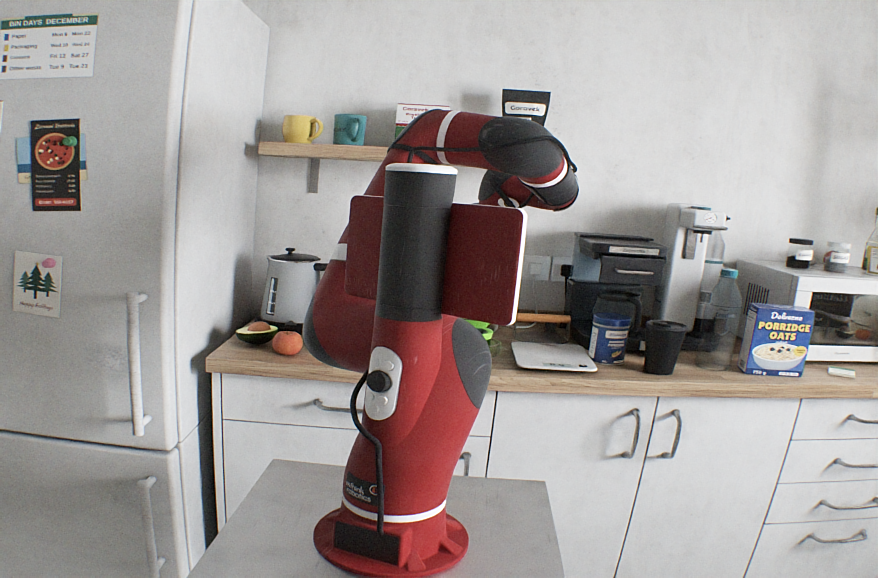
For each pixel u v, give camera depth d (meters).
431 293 0.781
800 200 1.855
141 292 1.214
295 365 1.357
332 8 1.762
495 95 1.806
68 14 1.116
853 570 1.511
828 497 1.465
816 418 1.425
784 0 1.747
